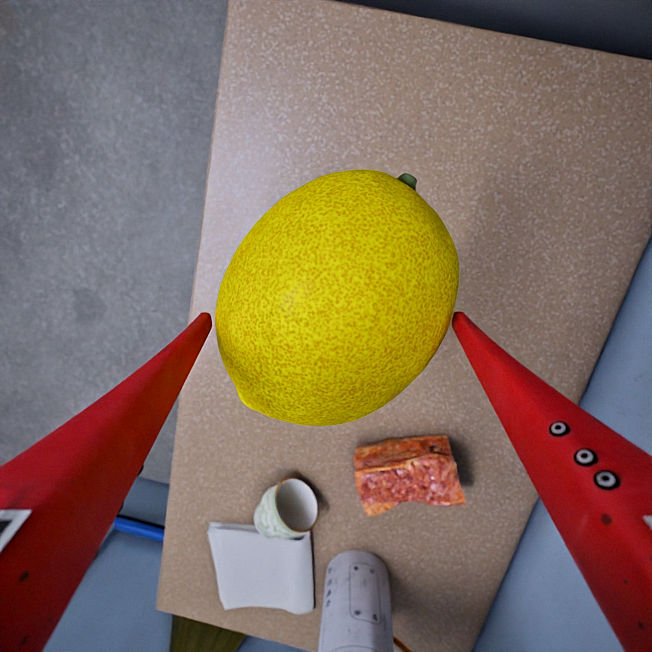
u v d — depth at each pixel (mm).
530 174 414
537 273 439
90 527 66
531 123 402
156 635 1062
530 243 432
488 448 499
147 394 89
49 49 1236
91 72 1240
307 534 548
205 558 594
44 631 56
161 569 609
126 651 1012
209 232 467
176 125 1254
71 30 1216
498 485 511
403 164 425
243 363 116
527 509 515
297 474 539
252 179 446
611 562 57
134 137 1278
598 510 60
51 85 1263
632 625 53
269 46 410
